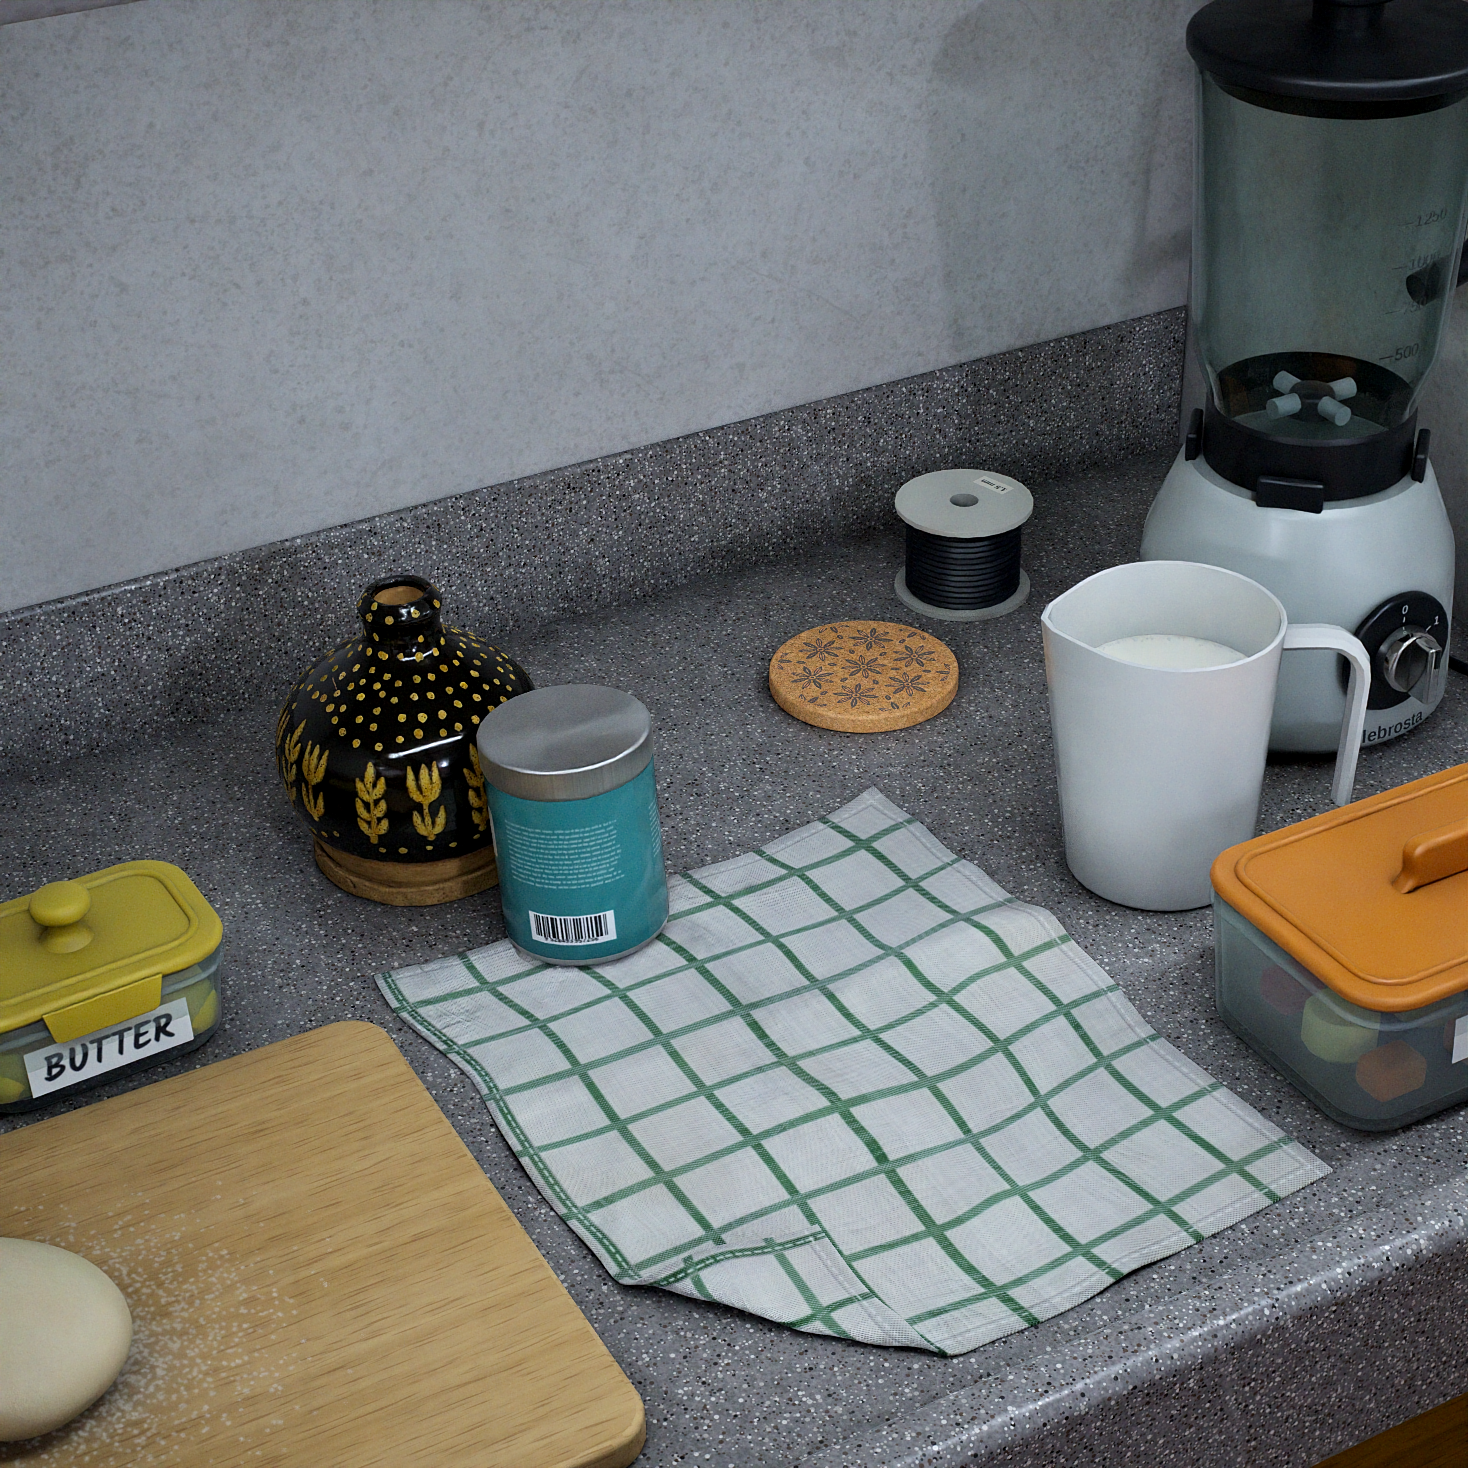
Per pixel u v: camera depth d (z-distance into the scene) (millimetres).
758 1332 1027
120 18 1220
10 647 1336
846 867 1283
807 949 1225
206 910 1170
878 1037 1174
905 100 1446
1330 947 1092
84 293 1273
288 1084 1133
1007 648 1453
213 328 1313
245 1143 1102
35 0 538
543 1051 1171
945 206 1491
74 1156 1098
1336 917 1112
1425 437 1322
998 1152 1108
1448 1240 1024
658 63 1363
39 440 1296
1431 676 1297
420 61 1300
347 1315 1018
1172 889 1237
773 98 1405
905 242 1489
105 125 1239
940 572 1472
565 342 1413
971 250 1514
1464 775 1196
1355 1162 1100
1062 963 1214
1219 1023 1178
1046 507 1589
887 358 1521
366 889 1265
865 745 1375
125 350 1296
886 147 1454
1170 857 1227
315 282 1328
